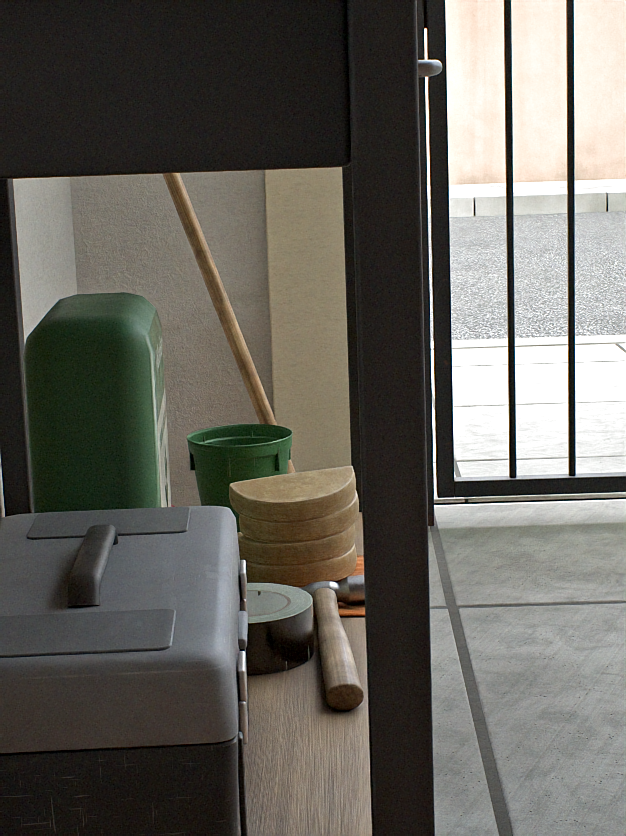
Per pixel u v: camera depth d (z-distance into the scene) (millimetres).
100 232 2705
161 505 1485
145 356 1442
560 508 2895
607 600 2361
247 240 2704
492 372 4417
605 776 1752
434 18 2632
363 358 839
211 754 995
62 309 1512
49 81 853
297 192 2668
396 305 834
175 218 2699
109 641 1016
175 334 2737
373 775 885
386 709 876
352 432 2016
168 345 2740
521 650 2160
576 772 1765
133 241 2707
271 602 1545
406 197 823
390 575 862
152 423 1457
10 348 2001
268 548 1702
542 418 3760
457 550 2650
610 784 1731
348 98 855
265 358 2743
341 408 2738
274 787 1223
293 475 1734
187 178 2685
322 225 2678
